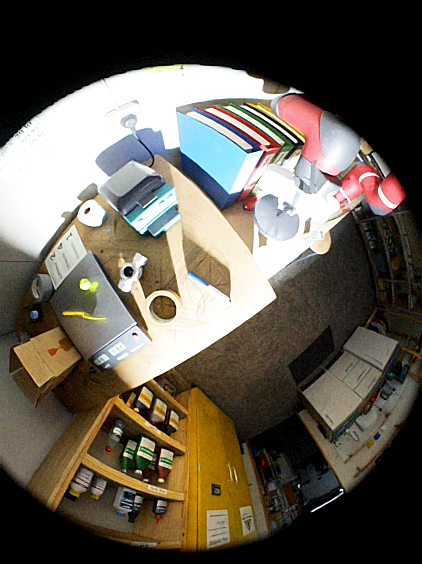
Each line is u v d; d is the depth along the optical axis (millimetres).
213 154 245
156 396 975
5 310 339
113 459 532
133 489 266
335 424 679
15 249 233
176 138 274
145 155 303
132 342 404
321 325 1317
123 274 343
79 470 211
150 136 226
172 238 374
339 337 1341
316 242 716
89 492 211
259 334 1355
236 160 214
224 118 150
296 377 1455
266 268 522
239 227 495
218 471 601
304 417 1380
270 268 521
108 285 359
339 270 1172
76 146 130
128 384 472
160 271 393
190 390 1361
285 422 1659
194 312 412
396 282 578
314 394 1218
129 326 379
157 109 125
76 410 542
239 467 782
